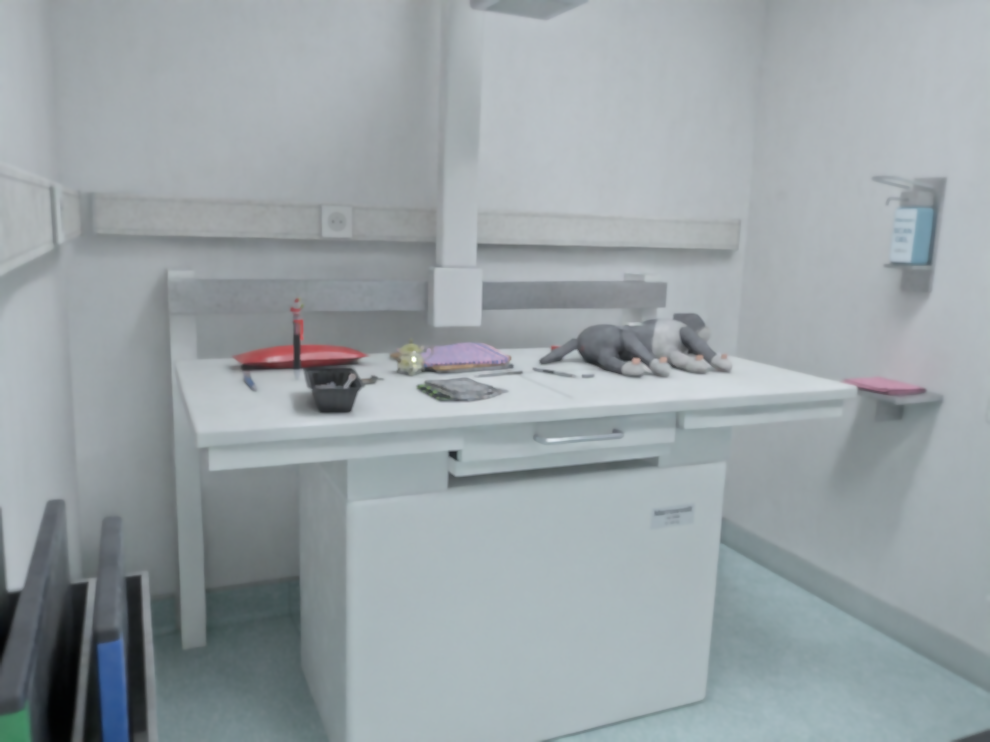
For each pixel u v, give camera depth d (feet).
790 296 8.645
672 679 6.355
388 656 5.300
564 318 8.459
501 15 7.599
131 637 2.563
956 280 6.899
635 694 6.227
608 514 5.815
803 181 8.411
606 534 5.840
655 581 6.105
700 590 6.306
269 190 7.041
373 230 7.315
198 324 7.002
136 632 2.567
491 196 7.885
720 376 6.359
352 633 5.170
